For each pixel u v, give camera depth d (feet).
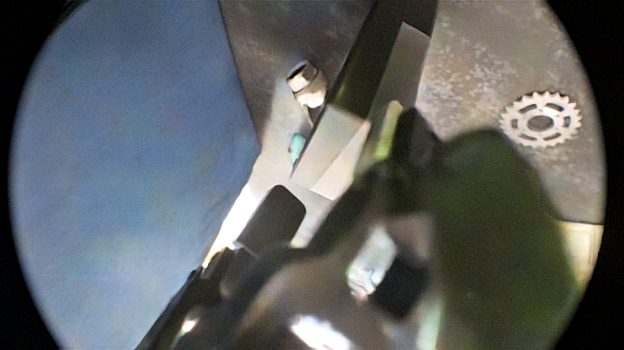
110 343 0.828
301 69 0.903
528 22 0.502
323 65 0.876
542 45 0.527
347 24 0.711
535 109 0.667
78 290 0.640
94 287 0.698
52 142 0.468
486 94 0.718
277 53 0.906
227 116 1.116
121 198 0.710
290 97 1.091
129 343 0.945
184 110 0.844
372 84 0.364
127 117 0.638
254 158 1.574
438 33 0.629
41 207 0.481
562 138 0.697
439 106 0.831
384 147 0.205
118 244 0.752
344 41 0.764
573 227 1.005
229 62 0.983
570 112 0.614
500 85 0.673
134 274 0.868
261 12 0.778
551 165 0.821
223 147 1.178
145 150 0.741
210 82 0.920
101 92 0.542
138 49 0.592
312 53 0.849
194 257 1.277
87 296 0.678
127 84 0.601
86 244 0.633
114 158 0.643
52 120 0.452
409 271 0.167
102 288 0.732
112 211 0.692
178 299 0.233
